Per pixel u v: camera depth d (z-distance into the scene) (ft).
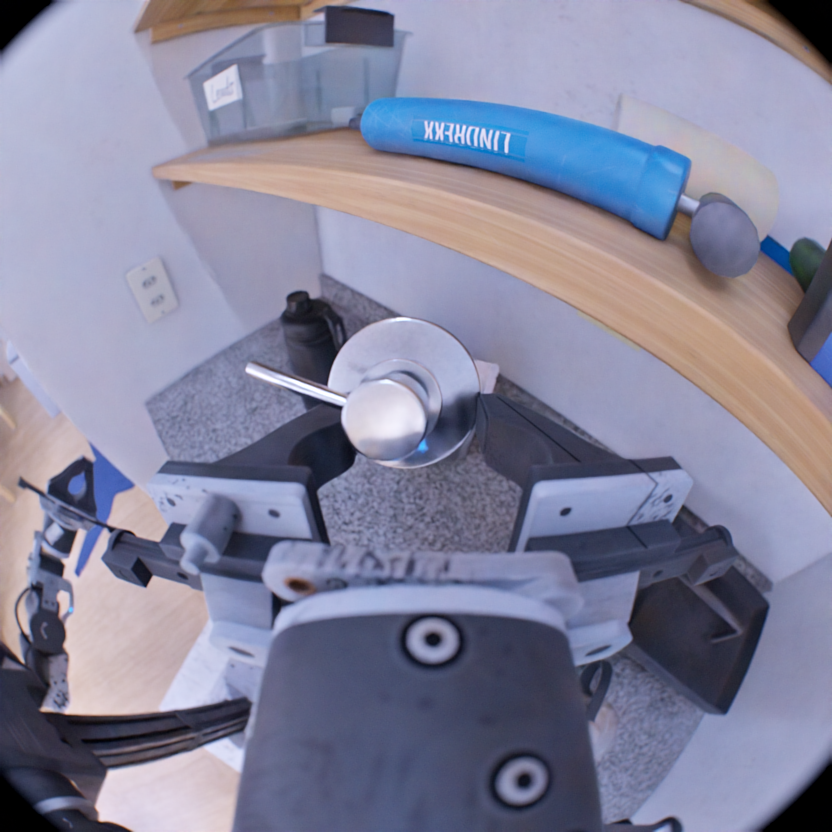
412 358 0.452
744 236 0.171
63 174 0.761
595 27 0.470
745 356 0.194
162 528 4.166
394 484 1.721
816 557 0.741
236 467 0.239
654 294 0.237
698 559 0.207
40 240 0.866
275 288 2.411
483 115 0.335
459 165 0.446
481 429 0.422
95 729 0.444
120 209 1.186
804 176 0.312
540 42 0.645
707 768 0.430
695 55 0.317
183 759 2.017
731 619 0.743
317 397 0.297
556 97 0.800
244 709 1.609
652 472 0.218
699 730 0.720
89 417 1.673
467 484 1.729
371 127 0.447
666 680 0.782
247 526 0.230
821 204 0.311
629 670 1.074
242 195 1.735
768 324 0.221
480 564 0.168
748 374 0.198
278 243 2.182
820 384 0.169
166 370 2.051
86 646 2.671
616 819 0.493
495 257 0.340
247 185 0.602
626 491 0.208
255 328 2.490
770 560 1.030
